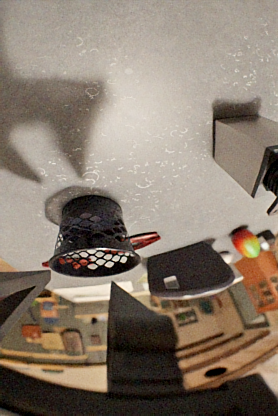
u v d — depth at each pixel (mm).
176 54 88
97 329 2161
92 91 104
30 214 196
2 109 90
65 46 66
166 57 90
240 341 3194
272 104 134
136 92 113
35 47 59
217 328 5114
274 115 147
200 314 5600
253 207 316
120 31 65
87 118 123
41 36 52
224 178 223
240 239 356
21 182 155
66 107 110
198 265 347
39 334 1777
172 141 160
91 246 134
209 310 5382
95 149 149
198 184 222
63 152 143
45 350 1636
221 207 284
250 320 3870
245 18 51
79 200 190
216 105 133
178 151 172
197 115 140
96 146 147
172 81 109
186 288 318
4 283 59
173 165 187
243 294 4604
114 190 199
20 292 76
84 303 2182
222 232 378
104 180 183
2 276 64
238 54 87
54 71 82
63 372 1338
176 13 54
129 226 268
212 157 187
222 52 86
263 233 454
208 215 296
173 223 290
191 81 110
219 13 50
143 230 287
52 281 434
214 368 1875
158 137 153
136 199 220
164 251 388
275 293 2665
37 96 94
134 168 179
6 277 64
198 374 1938
